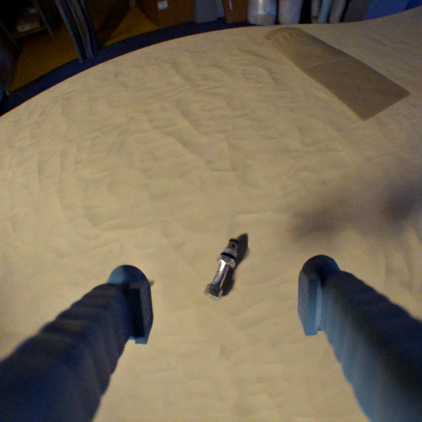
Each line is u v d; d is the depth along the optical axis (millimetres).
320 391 270
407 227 370
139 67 621
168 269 367
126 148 477
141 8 3008
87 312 115
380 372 57
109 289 167
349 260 355
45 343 73
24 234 404
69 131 519
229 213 403
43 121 554
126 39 2485
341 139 465
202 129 488
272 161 444
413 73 616
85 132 511
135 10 3168
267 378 289
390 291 324
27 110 597
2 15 2790
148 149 472
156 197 423
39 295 351
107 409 270
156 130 494
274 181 425
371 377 62
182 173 442
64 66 2354
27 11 3060
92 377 79
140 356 310
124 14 3115
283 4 2275
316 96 530
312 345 304
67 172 462
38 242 396
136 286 165
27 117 578
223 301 343
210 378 294
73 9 1822
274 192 416
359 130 478
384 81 579
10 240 400
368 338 71
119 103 548
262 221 394
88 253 383
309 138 467
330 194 409
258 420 259
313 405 261
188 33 2411
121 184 439
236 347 313
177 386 290
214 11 2501
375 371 61
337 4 2239
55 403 50
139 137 489
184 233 391
